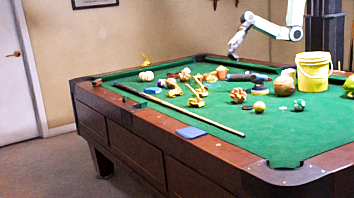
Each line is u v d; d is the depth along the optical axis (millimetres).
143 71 3263
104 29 4433
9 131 4205
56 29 4177
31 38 4072
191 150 1590
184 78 2779
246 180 1309
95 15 4356
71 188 3110
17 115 4214
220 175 1442
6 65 4079
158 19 4750
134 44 4647
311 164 1308
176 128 1768
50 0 4102
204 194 1598
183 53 5011
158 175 1963
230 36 5342
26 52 4059
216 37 5228
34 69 4123
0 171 3594
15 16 4013
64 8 4182
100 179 3200
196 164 1615
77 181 3214
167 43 4869
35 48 4106
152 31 4737
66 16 4205
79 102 2949
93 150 3124
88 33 4351
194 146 1562
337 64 2607
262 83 2320
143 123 1961
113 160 2566
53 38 4177
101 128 2619
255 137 1689
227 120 1933
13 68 4115
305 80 2245
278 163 1435
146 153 2037
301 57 2221
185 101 2334
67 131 4410
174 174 1801
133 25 4600
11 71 4111
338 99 2084
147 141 2010
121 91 2562
